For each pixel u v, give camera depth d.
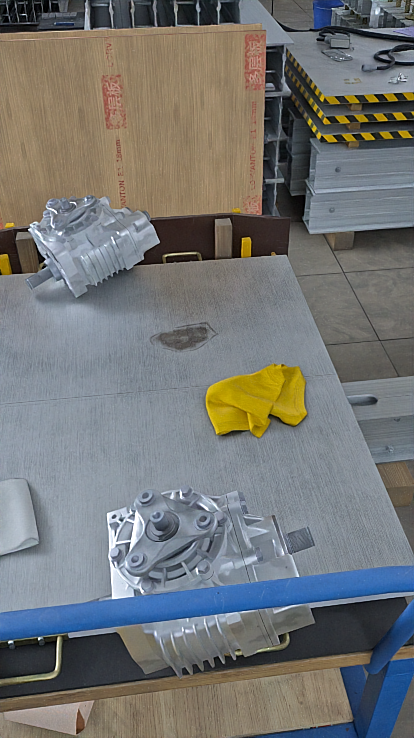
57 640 1.023
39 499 1.223
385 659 0.995
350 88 2.752
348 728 1.290
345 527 1.171
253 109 2.008
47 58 1.860
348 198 3.025
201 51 1.900
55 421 1.378
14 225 2.050
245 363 1.519
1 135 1.958
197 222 1.975
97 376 1.487
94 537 1.158
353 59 3.069
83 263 1.636
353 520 1.182
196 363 1.520
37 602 1.064
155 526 0.916
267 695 1.327
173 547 0.902
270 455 1.302
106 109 1.955
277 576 0.900
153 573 0.920
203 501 0.980
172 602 0.706
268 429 1.357
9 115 1.930
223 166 2.094
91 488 1.242
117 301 1.714
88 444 1.328
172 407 1.409
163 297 1.727
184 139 2.032
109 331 1.615
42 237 1.677
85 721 1.276
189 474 1.266
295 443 1.327
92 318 1.657
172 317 1.658
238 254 2.052
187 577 0.895
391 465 1.986
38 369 1.507
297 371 1.484
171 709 1.307
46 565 1.116
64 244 1.641
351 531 1.164
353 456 1.299
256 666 1.011
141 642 0.899
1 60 1.848
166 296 1.730
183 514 0.935
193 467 1.280
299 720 1.290
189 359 1.531
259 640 0.907
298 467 1.278
